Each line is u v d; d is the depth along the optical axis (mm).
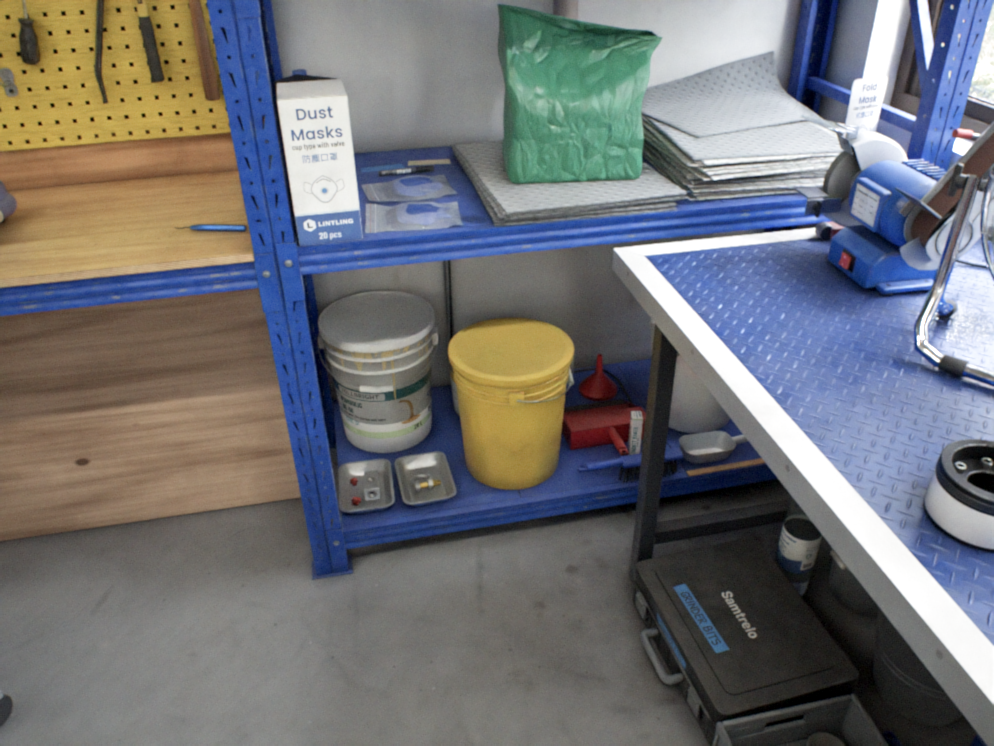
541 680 1779
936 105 1723
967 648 806
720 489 2317
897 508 988
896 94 2111
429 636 1886
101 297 1549
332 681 1783
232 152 1972
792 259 1616
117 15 1747
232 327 2191
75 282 1520
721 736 1535
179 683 1780
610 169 1765
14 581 2042
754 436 1163
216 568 2077
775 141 1834
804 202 1779
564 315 2529
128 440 2185
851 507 988
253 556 2113
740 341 1340
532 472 2090
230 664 1823
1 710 1681
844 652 1699
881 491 1015
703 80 2199
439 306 2416
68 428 2149
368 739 1661
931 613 845
